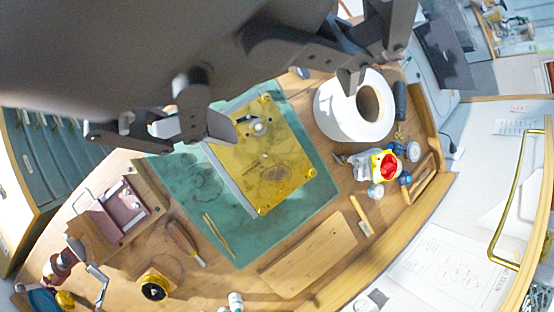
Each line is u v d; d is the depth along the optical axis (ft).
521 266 0.326
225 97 0.263
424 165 1.966
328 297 1.576
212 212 1.300
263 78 0.250
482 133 2.037
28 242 0.828
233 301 1.307
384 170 1.317
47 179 1.082
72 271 0.924
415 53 2.500
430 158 1.976
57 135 1.441
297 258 1.504
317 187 1.536
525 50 2.526
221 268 1.366
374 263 1.624
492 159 1.609
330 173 1.568
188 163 1.215
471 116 2.511
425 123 1.846
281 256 1.492
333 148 1.551
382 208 1.815
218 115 0.435
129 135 0.242
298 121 1.426
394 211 1.886
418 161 1.940
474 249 1.107
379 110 1.295
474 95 5.012
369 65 0.275
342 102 1.139
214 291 1.365
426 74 2.622
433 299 1.047
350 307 1.322
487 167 1.597
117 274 1.088
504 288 0.677
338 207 1.632
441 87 2.724
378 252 1.704
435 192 1.833
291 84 1.383
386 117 1.267
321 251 1.571
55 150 1.338
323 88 1.348
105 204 0.902
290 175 1.087
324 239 1.564
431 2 2.448
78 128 1.976
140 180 1.012
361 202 1.711
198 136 0.347
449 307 0.907
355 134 1.195
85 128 0.178
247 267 1.433
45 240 0.813
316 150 1.498
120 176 0.930
